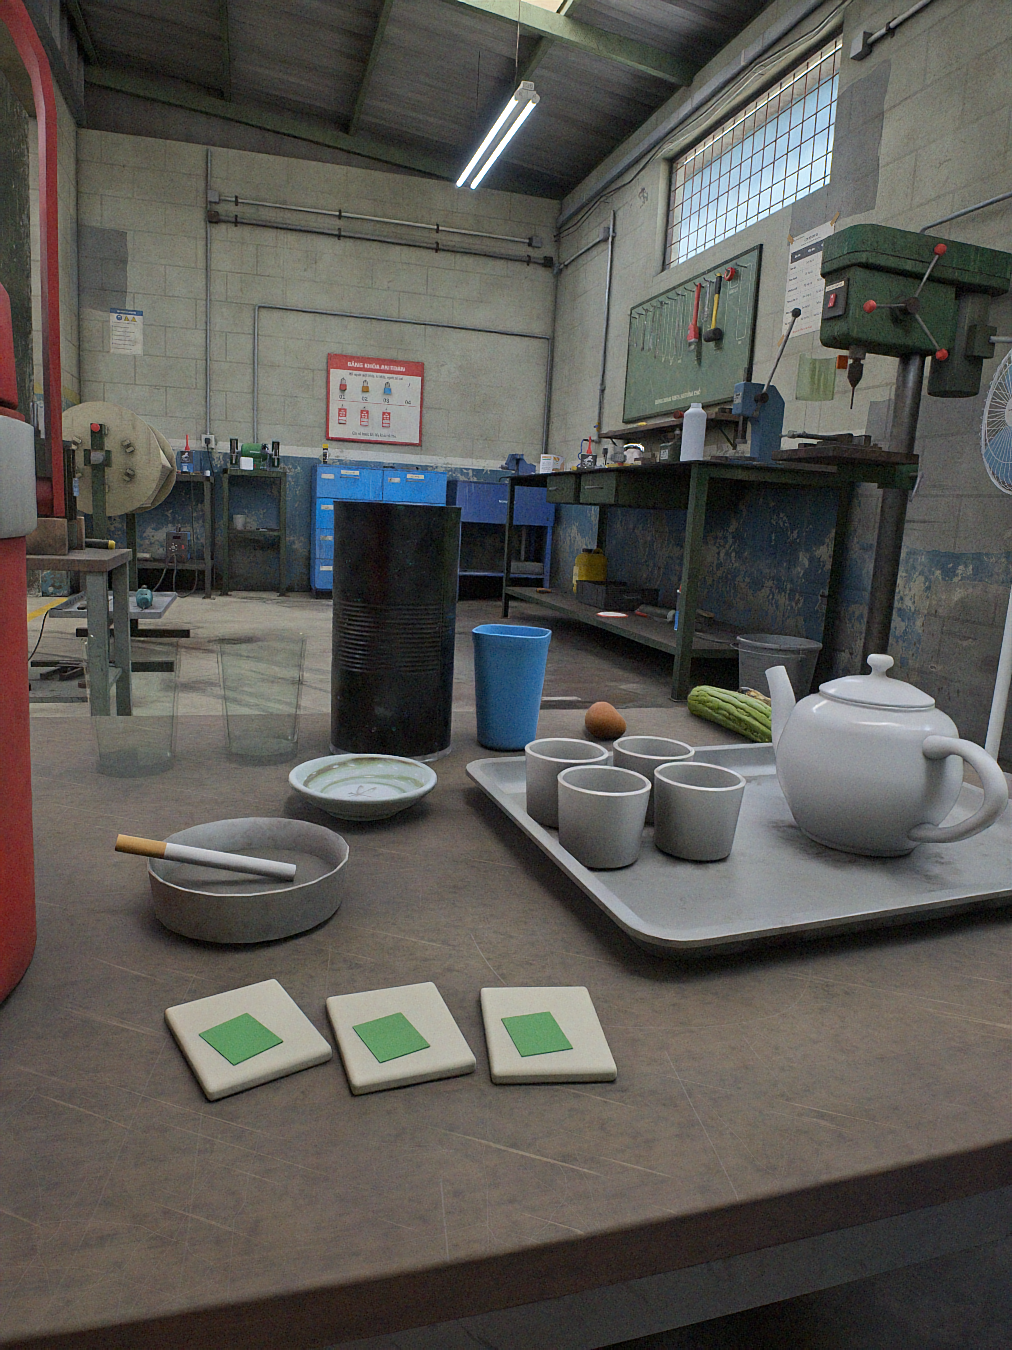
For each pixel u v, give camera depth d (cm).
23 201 487.1
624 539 521.8
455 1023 32.0
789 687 60.7
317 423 607.1
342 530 63.7
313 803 52.5
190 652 361.0
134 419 307.8
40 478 33.6
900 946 40.8
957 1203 29.1
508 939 39.7
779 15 360.0
